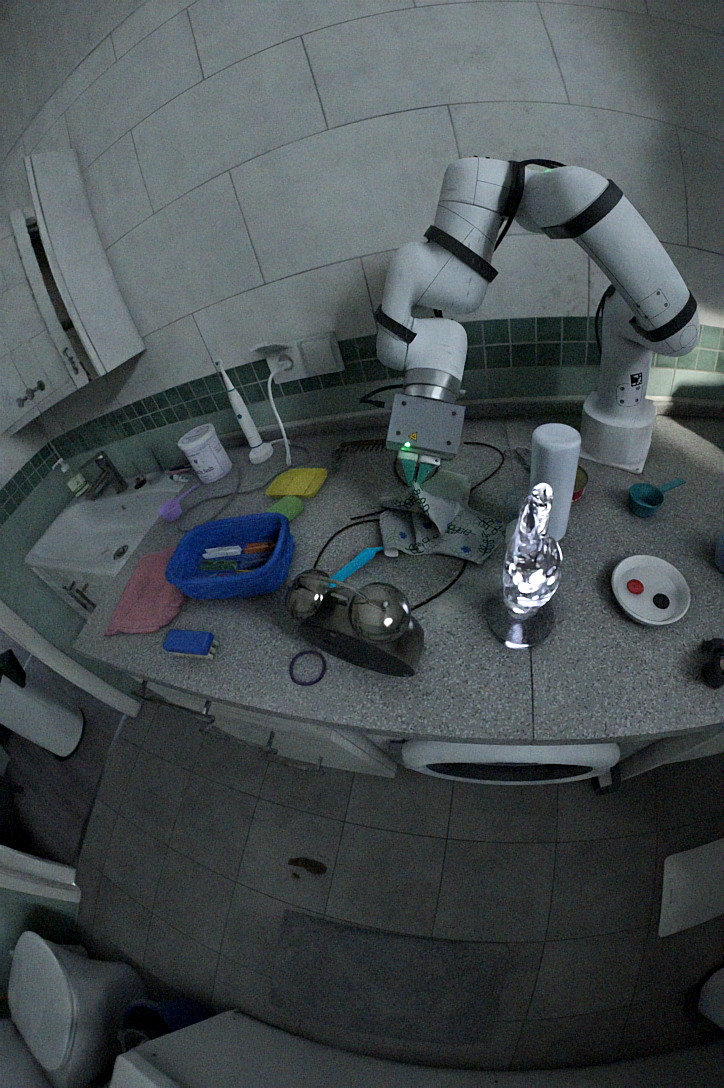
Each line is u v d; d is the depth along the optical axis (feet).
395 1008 1.376
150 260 1.741
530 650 1.159
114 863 2.556
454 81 0.860
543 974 1.447
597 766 1.583
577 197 0.712
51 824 2.789
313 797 3.273
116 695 3.973
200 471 2.402
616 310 1.246
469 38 0.588
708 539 1.262
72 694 4.647
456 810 2.959
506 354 2.021
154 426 2.851
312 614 0.939
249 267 1.805
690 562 1.214
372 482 2.029
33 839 2.468
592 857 2.272
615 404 1.556
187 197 1.429
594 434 1.698
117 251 1.656
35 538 3.051
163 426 2.839
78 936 1.388
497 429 2.184
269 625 1.451
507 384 2.165
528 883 2.265
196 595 1.587
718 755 2.483
